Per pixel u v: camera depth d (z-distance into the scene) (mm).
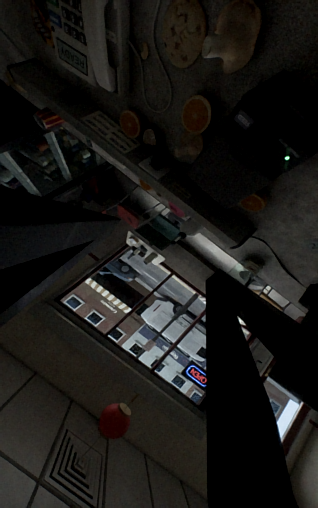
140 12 337
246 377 55
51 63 564
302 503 2287
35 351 2312
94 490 1495
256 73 309
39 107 809
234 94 350
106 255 2732
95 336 2451
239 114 269
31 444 1491
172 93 418
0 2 501
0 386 1768
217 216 577
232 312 70
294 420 2774
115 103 539
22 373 2103
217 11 281
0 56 688
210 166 365
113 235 2896
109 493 1561
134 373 2325
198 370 2543
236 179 353
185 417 2320
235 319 68
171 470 2295
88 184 2422
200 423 2338
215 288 79
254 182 335
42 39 514
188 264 3035
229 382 51
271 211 511
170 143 534
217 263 2976
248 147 292
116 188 2968
